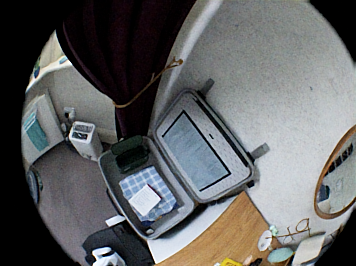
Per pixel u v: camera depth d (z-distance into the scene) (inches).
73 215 17.07
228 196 26.18
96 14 3.60
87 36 5.32
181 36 19.70
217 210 21.09
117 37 8.34
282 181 15.50
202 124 21.15
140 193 21.04
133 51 12.33
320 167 9.69
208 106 19.64
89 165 32.43
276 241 15.84
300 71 9.04
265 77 13.17
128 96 18.41
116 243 18.46
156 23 10.16
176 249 12.65
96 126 33.26
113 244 17.61
